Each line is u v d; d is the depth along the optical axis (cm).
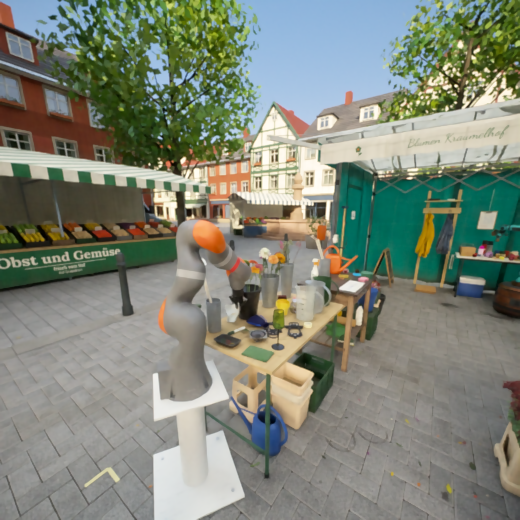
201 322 110.9
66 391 204.9
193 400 114.5
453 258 446.9
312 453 153.7
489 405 193.7
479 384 217.9
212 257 124.1
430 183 492.8
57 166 433.8
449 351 269.7
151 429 170.3
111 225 639.4
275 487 134.4
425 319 351.7
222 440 160.6
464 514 123.1
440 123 371.2
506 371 236.0
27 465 145.0
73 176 439.5
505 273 456.0
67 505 125.4
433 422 177.3
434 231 503.7
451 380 222.5
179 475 139.0
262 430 148.7
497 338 299.2
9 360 247.4
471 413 185.8
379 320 347.1
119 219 831.5
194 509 123.1
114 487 133.9
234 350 133.0
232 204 1663.3
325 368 215.9
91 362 244.7
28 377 221.8
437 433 168.4
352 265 509.1
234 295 155.9
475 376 228.4
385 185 538.4
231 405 184.9
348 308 218.1
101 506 125.2
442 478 139.8
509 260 394.6
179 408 109.7
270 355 127.1
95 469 143.0
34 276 484.7
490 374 231.5
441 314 370.0
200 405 111.7
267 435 131.4
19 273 466.4
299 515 122.0
